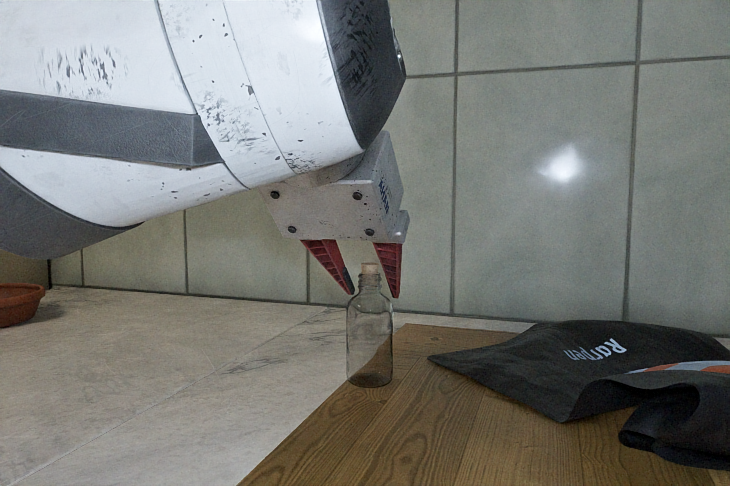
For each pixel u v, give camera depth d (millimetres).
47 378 482
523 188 662
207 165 184
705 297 611
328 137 185
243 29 161
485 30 659
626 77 615
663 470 326
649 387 326
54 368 507
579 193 643
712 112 592
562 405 414
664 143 609
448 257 700
